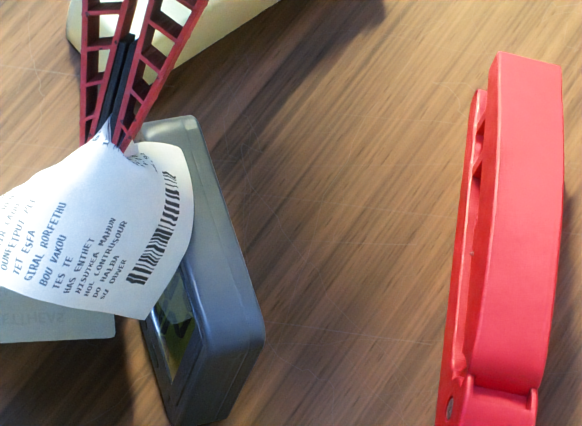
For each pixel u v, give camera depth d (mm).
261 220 578
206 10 576
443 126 612
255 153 590
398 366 564
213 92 597
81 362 540
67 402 533
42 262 444
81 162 441
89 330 544
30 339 539
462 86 622
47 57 589
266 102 600
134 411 537
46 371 536
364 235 584
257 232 576
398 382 561
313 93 606
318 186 589
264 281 568
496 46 633
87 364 540
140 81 450
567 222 604
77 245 446
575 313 588
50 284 446
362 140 602
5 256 444
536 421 565
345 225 584
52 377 536
